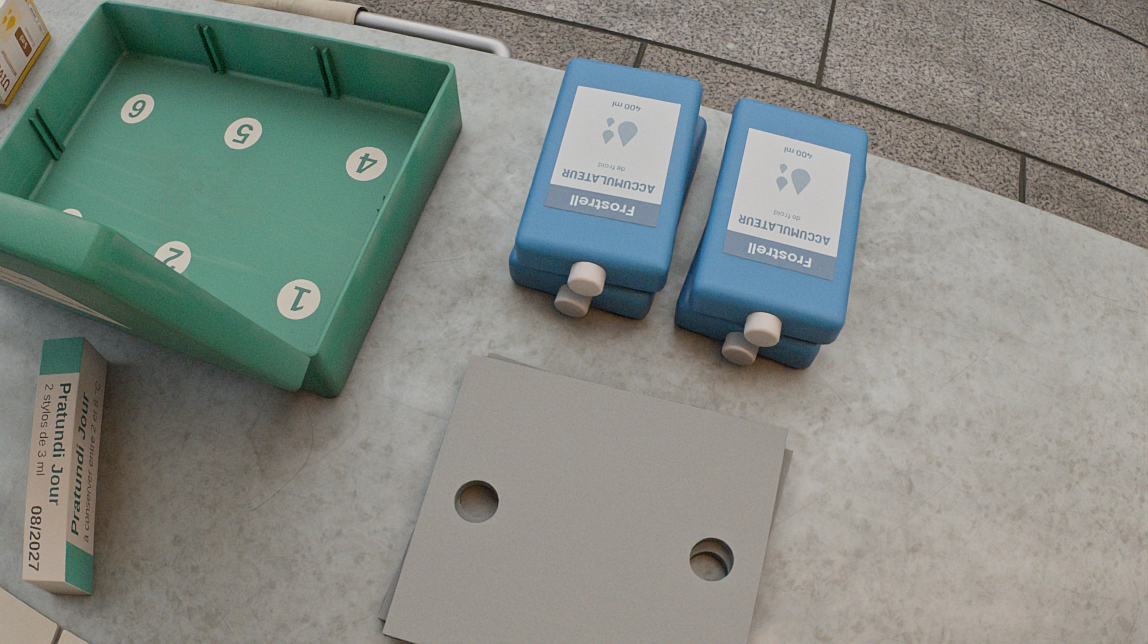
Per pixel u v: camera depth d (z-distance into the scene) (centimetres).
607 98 61.7
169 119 68.4
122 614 51.9
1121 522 55.2
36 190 65.4
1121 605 52.6
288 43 65.3
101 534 54.1
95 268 30.0
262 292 61.7
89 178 66.0
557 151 59.7
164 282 34.7
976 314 62.2
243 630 51.9
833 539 55.1
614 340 60.9
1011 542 54.8
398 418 58.3
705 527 53.4
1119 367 60.4
